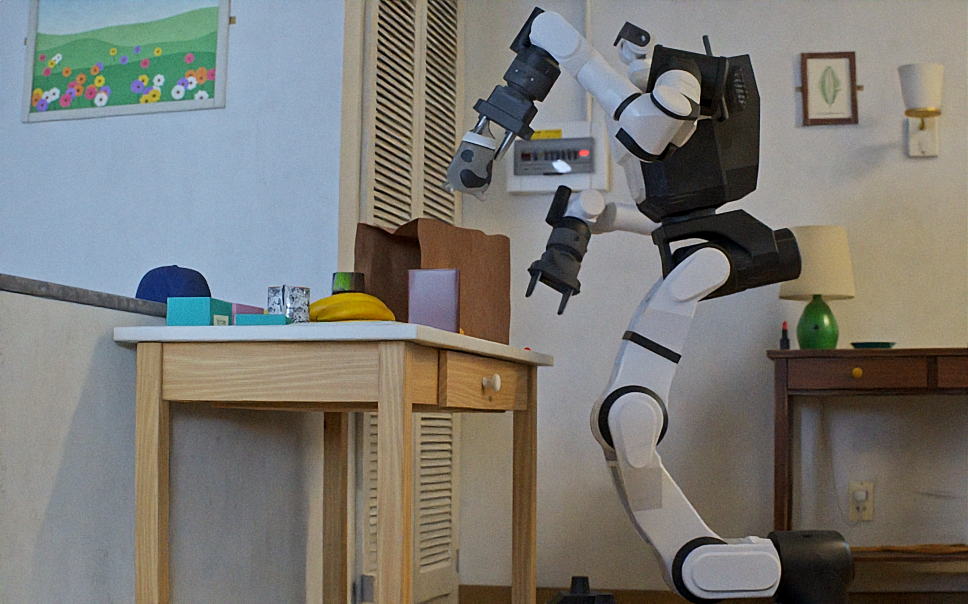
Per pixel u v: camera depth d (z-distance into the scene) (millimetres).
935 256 4351
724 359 4481
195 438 2858
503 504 4608
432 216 4385
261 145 3713
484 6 4766
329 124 3673
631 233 4584
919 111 4228
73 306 2417
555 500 4569
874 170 4418
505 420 4630
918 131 4378
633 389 3038
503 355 2894
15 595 2210
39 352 2310
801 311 4437
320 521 3492
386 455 2389
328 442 3363
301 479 3384
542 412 4604
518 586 3228
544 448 4592
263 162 3708
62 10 3892
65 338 2390
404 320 3200
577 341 4596
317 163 3671
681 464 4485
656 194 3065
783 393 4114
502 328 3240
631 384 3057
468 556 4621
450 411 2885
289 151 3693
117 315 2565
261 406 2702
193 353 2501
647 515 3037
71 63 3868
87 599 2428
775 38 4526
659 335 3065
